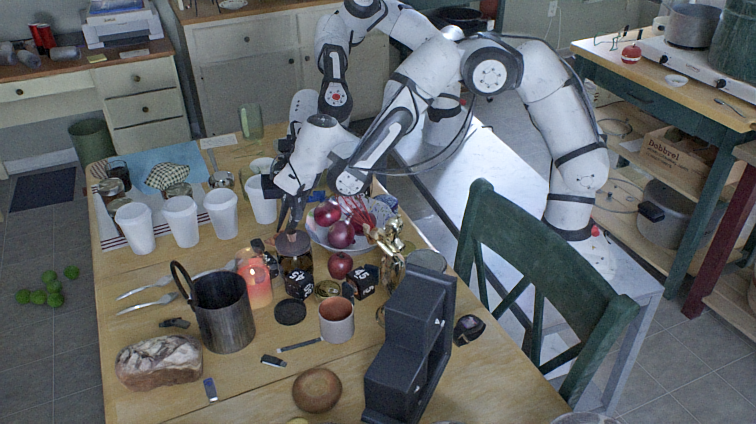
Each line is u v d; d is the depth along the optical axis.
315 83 3.344
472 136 2.103
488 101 3.965
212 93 3.120
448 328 1.173
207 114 3.196
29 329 2.346
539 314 1.286
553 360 1.244
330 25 1.742
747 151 1.835
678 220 2.390
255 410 1.142
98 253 1.547
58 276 2.605
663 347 2.208
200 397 1.169
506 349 1.254
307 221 1.537
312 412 1.119
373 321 1.328
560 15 4.248
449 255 2.182
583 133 1.252
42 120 3.213
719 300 2.225
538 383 1.181
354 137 1.380
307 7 3.094
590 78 2.486
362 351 1.257
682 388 2.056
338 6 3.163
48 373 2.164
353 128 3.703
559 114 1.246
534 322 1.305
